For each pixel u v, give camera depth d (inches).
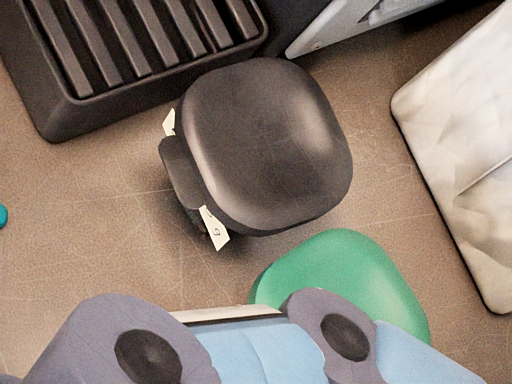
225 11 27.78
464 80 27.39
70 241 25.50
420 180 29.78
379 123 29.87
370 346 4.08
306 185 24.82
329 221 28.30
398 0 26.49
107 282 25.52
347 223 28.48
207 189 23.82
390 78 30.49
